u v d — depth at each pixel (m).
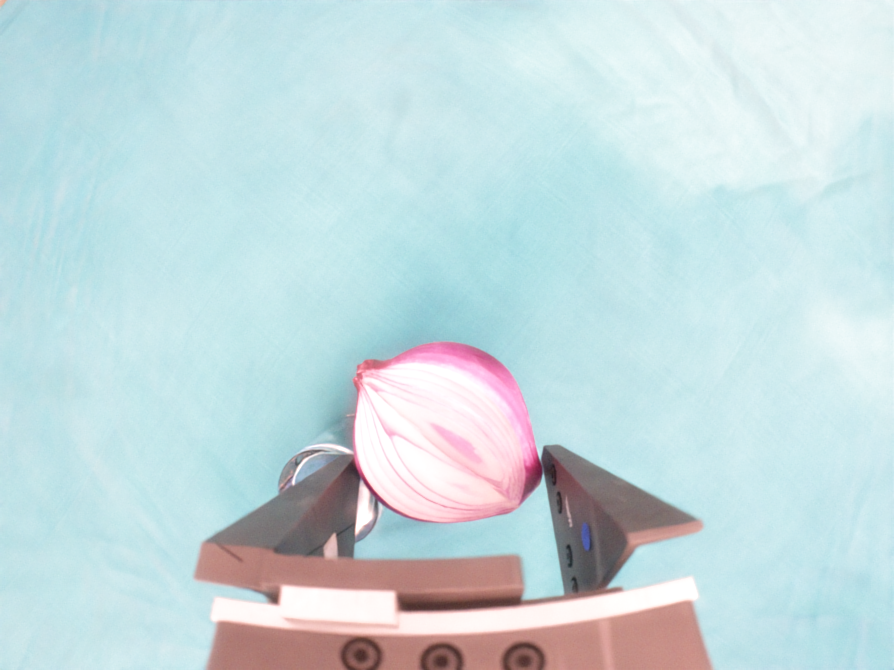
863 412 0.274
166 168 0.290
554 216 0.283
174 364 0.286
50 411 0.288
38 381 0.289
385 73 0.288
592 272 0.282
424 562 0.082
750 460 0.276
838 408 0.275
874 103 0.280
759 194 0.281
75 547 0.284
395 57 0.288
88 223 0.291
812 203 0.279
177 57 0.293
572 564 0.134
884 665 0.268
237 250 0.287
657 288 0.280
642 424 0.278
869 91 0.281
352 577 0.079
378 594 0.076
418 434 0.175
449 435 0.170
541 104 0.285
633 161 0.283
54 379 0.288
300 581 0.078
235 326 0.286
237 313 0.286
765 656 0.270
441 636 0.074
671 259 0.281
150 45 0.294
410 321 0.283
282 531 0.097
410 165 0.286
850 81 0.281
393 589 0.077
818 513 0.272
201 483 0.283
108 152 0.292
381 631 0.075
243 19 0.293
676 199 0.282
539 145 0.285
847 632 0.269
